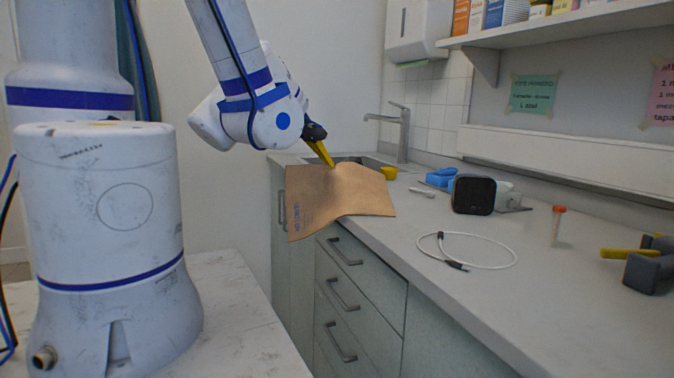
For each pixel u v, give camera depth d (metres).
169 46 1.436
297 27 1.614
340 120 1.795
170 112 1.489
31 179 0.362
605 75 0.862
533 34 0.881
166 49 1.434
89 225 0.372
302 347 1.314
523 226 0.796
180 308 0.456
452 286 0.522
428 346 0.578
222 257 0.721
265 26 1.560
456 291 0.508
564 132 0.963
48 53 0.485
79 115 0.497
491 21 0.972
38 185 0.361
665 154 0.722
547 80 0.996
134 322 0.409
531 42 0.990
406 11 1.375
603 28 0.792
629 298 0.508
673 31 0.740
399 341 0.663
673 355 0.394
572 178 0.899
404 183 1.176
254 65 0.555
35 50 0.484
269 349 0.463
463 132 1.248
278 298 1.672
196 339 0.477
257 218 1.737
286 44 1.611
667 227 0.754
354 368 0.869
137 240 0.400
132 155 0.381
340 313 0.936
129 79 1.361
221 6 0.506
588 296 0.509
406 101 1.637
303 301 1.268
